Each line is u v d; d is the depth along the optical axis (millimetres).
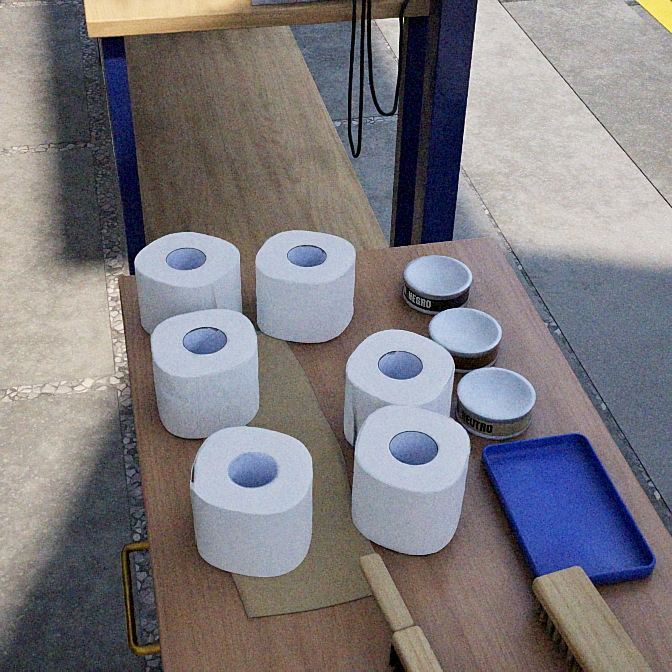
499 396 1243
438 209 1953
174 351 1198
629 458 2249
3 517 2089
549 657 1016
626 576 1076
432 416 1129
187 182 2467
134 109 2727
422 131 1897
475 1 1724
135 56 2958
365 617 1045
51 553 2025
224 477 1055
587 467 1201
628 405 2374
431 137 1858
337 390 1293
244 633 1028
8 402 2336
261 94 2806
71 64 3586
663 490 2183
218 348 1247
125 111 1850
